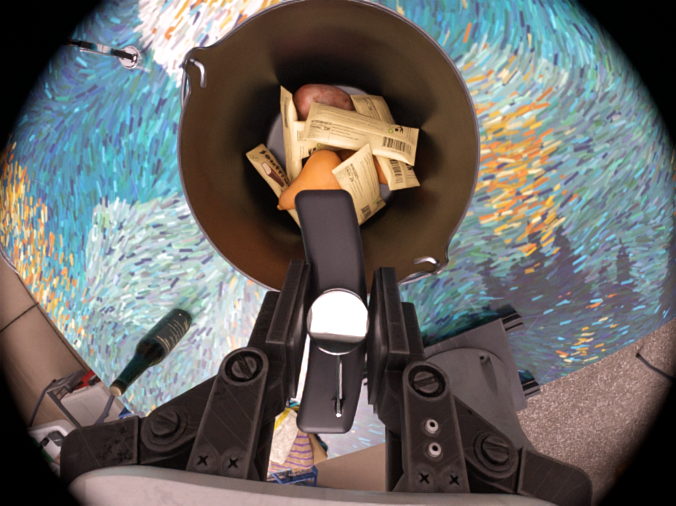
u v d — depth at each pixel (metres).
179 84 0.498
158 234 0.599
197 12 0.454
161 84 0.497
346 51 0.378
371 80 0.447
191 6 0.450
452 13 0.447
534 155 0.522
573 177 0.532
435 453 0.059
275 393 0.079
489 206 0.559
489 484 0.063
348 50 0.374
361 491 0.052
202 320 0.669
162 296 0.651
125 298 0.657
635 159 0.512
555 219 0.563
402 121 0.490
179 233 0.597
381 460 2.117
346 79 0.476
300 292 0.096
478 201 0.557
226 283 0.634
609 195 0.540
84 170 0.554
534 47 0.457
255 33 0.305
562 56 0.458
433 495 0.051
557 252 0.587
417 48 0.304
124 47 0.473
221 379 0.071
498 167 0.533
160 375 0.735
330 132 0.412
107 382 0.756
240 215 0.431
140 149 0.539
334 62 0.416
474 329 0.614
